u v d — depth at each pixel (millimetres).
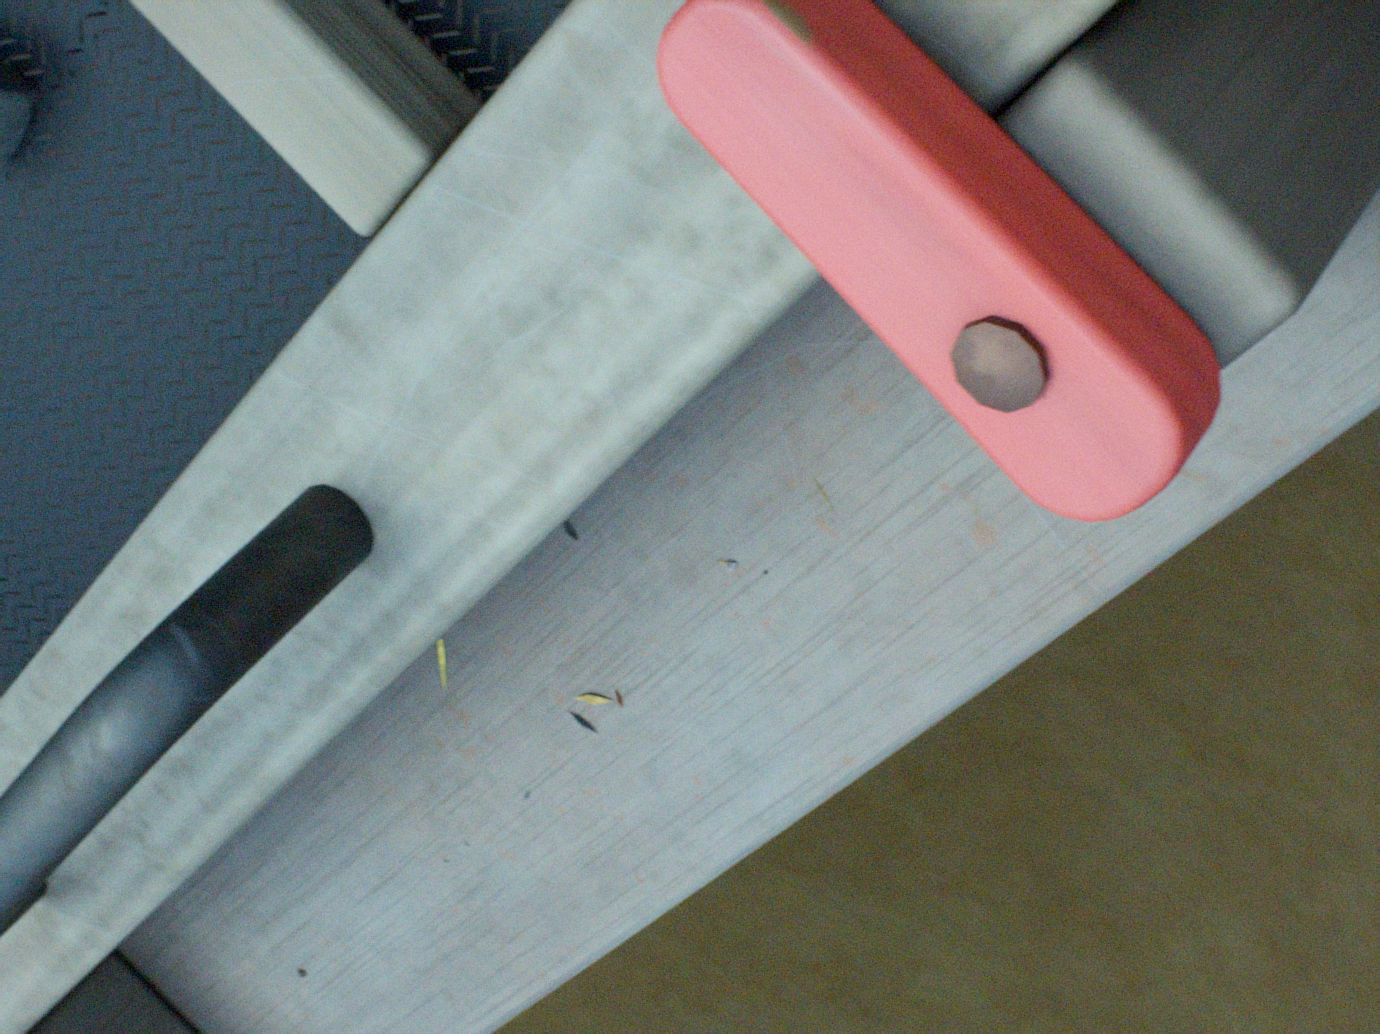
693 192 295
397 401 336
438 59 325
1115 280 263
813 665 404
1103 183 266
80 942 442
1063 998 909
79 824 340
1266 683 1040
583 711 435
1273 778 1010
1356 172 278
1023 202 262
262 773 391
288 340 374
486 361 324
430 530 345
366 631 362
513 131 303
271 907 509
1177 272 267
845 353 370
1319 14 290
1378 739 1049
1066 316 259
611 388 317
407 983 500
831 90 258
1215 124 268
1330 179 275
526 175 306
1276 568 1085
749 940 902
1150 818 974
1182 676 1028
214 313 379
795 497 388
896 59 263
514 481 333
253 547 340
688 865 442
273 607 335
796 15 258
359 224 327
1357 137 282
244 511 362
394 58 321
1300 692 1044
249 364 381
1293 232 267
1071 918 932
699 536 402
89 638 395
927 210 260
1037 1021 899
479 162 308
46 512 423
